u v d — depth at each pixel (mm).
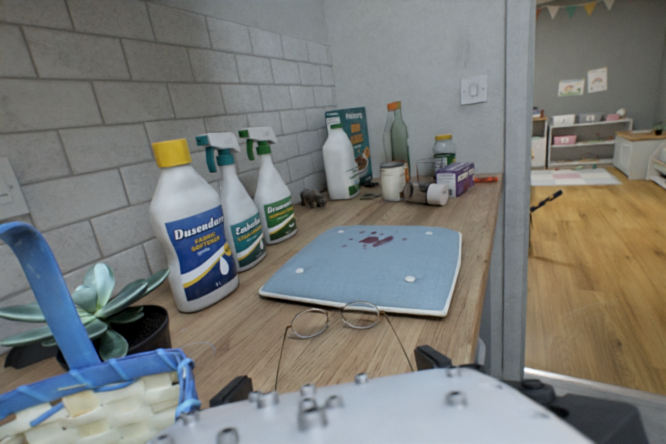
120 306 302
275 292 528
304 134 1181
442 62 1168
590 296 1926
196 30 778
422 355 153
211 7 822
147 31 675
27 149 513
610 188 3760
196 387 376
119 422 242
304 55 1171
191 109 769
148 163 682
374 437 57
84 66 578
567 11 4636
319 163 1273
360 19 1248
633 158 3894
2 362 474
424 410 68
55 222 545
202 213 522
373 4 1212
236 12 895
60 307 226
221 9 850
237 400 143
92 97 590
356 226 724
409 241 595
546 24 4789
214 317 514
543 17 4781
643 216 2902
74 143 567
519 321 1314
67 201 559
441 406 69
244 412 88
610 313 1764
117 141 628
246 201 669
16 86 500
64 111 554
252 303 539
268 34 1002
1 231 183
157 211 485
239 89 901
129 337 349
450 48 1144
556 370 1458
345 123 1190
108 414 242
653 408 1235
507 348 1365
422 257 530
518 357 1361
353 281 491
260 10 978
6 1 489
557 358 1522
